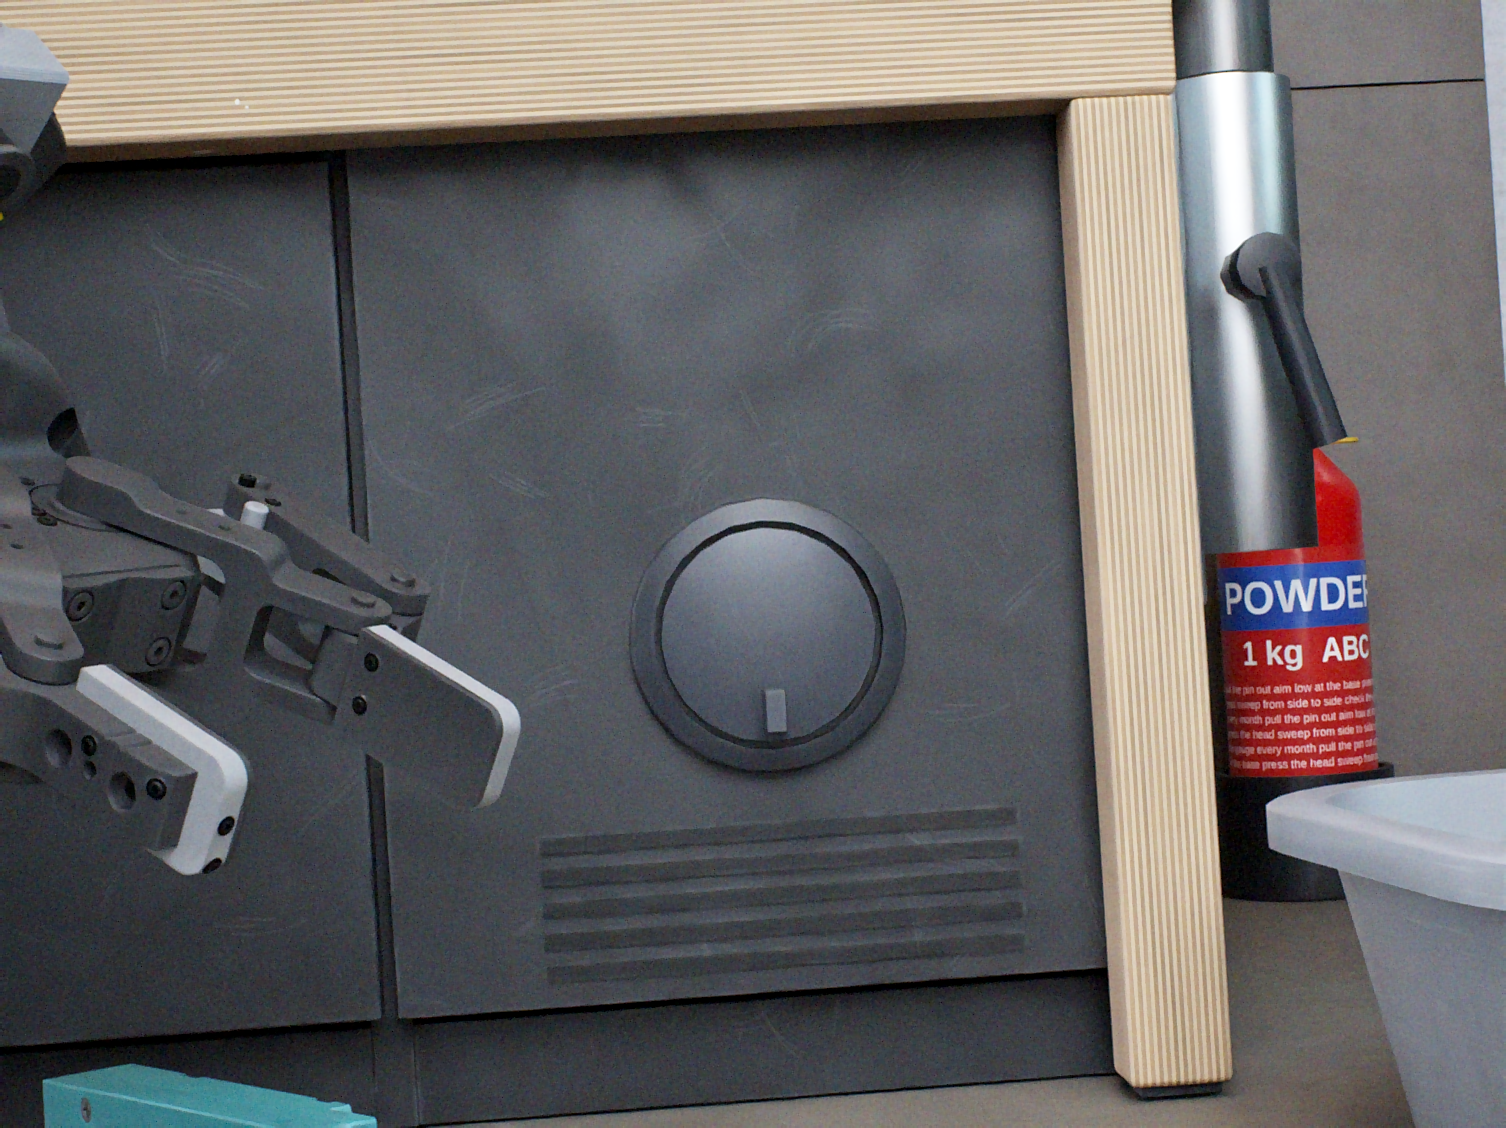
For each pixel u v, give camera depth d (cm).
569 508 101.5
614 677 101.6
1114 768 99.0
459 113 97.3
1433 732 165.2
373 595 52.7
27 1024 99.9
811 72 98.2
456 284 101.2
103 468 52.7
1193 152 107.7
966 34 98.7
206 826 44.5
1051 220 102.9
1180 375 99.2
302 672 53.5
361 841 100.8
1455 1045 77.7
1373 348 165.2
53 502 52.3
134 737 44.9
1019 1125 96.8
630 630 100.9
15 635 45.9
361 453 102.7
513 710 50.4
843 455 102.3
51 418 54.5
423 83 97.2
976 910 102.4
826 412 102.2
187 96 96.6
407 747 51.2
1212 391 107.6
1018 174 102.8
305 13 96.9
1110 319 99.0
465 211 101.3
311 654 55.2
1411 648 165.1
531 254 101.4
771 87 98.1
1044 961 102.7
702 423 101.9
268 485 56.8
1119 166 99.0
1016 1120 97.7
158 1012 100.2
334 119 97.0
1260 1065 105.2
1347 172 165.2
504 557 101.3
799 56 98.2
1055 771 102.8
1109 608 98.9
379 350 101.0
